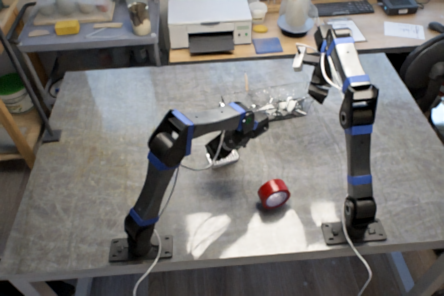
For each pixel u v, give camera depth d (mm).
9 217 2188
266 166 1349
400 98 1587
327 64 1178
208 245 1143
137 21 1890
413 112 1527
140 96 1622
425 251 2004
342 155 1378
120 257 1110
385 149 1395
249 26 1942
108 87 1668
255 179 1310
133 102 1596
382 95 1602
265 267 1957
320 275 1924
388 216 1202
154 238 1150
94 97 1623
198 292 1875
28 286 1177
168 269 1167
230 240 1153
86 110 1567
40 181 1319
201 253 1126
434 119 1783
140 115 1541
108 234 1174
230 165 1354
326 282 1899
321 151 1393
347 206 1096
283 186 1174
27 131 2360
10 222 2165
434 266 1411
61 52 2504
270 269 1950
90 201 1258
